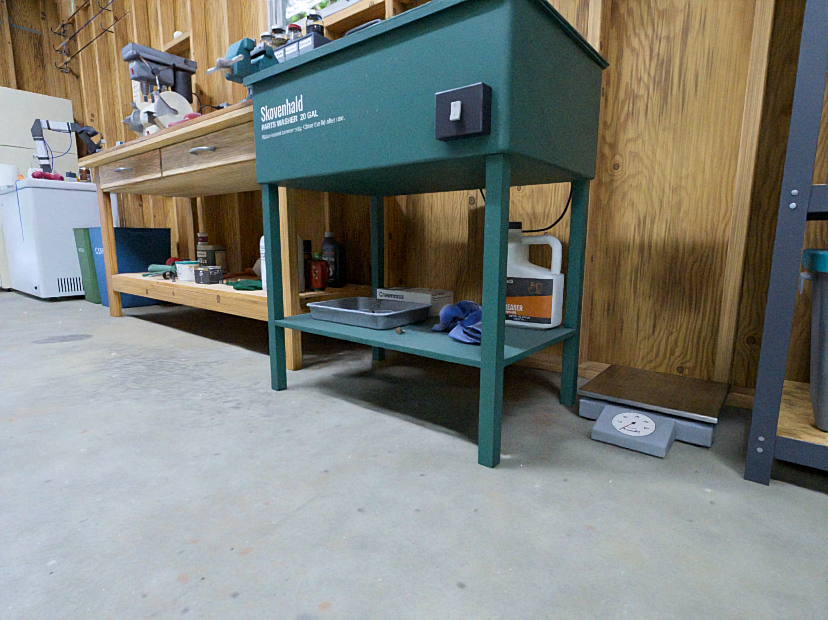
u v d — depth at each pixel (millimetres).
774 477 860
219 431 1060
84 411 1181
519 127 803
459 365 1620
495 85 772
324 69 1029
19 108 3721
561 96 930
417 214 1933
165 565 625
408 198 1954
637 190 1386
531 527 709
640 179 1377
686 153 1294
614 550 657
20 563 628
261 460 922
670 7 1276
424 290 1444
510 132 781
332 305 1399
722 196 1253
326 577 603
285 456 939
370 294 1835
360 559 637
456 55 812
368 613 545
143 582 594
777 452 817
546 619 537
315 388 1367
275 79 1145
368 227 2126
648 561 635
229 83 2550
